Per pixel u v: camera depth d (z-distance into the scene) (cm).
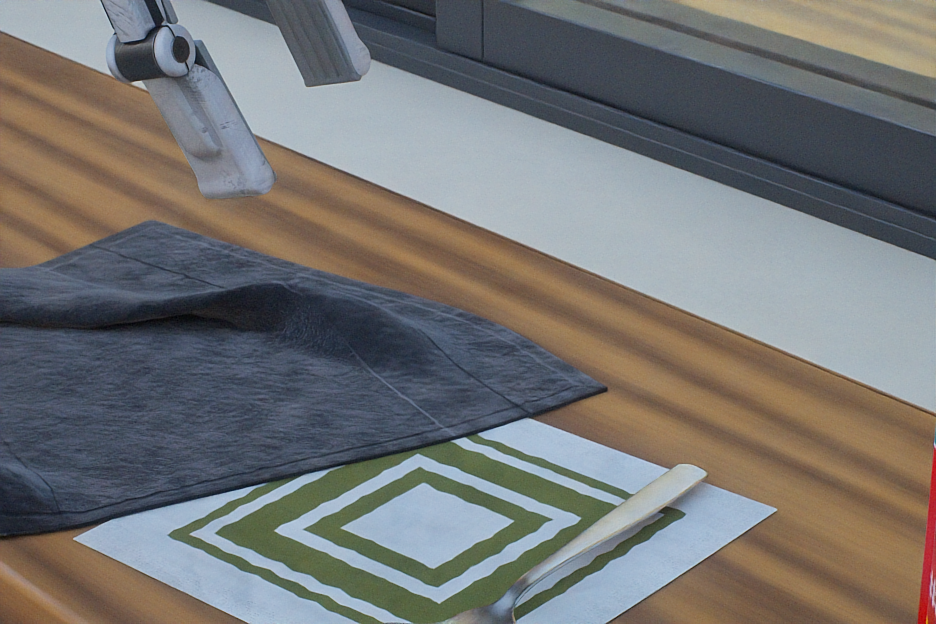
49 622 96.0
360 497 103.5
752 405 111.6
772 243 129.7
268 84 155.0
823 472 105.5
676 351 117.1
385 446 107.4
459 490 104.0
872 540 99.9
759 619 94.2
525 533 100.5
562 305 122.3
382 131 146.6
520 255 128.4
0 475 102.0
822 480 104.8
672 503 102.8
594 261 127.6
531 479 104.9
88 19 168.4
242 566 98.1
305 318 117.2
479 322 119.9
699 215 133.6
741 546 99.5
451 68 153.4
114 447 107.3
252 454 106.8
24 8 171.1
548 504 102.8
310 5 84.3
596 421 110.2
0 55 161.1
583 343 118.1
